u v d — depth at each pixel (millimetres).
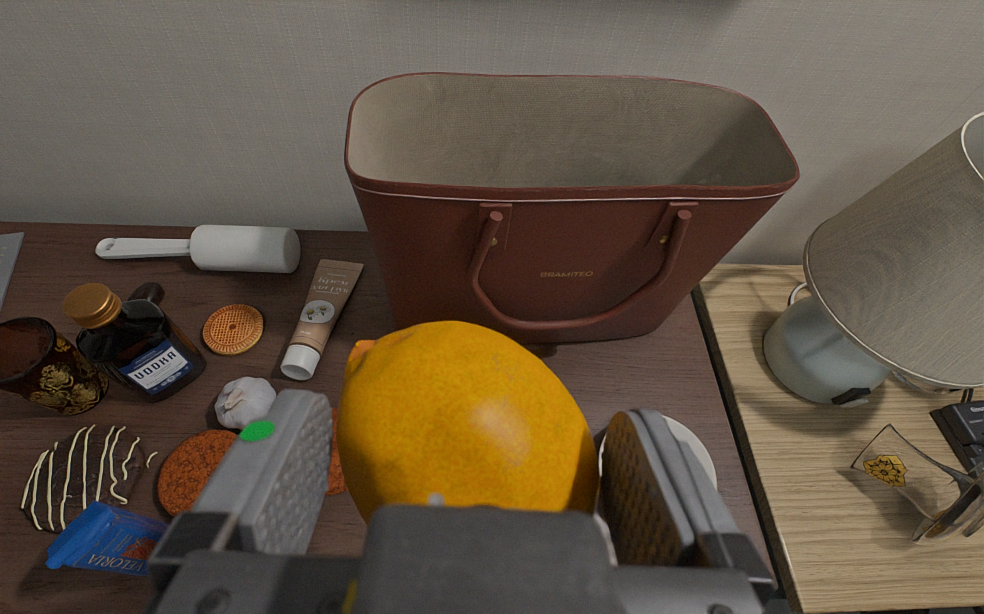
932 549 499
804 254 490
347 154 328
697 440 462
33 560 389
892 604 469
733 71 454
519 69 445
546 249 367
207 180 544
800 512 508
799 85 469
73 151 504
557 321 450
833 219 484
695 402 510
